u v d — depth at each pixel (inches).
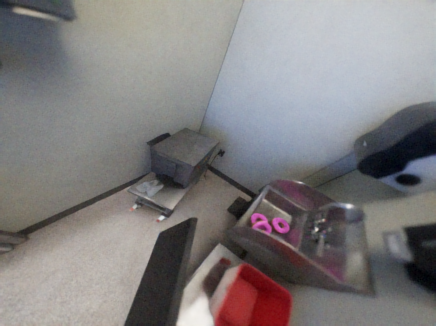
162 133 47.29
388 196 24.46
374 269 17.56
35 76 19.23
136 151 45.00
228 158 64.22
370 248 19.87
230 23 33.96
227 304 22.63
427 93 25.80
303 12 28.17
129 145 40.93
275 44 33.19
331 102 33.74
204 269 25.27
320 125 37.64
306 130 40.17
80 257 38.97
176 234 31.79
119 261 40.51
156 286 26.91
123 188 56.13
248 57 37.59
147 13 22.32
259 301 23.42
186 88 39.74
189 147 37.32
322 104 34.88
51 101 22.23
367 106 30.88
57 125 25.16
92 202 48.98
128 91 29.30
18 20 15.46
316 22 28.01
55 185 33.92
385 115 30.20
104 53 22.33
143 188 40.62
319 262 21.80
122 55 24.11
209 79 43.50
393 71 26.42
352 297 16.96
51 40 17.94
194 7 26.20
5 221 31.94
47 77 20.05
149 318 22.82
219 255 27.55
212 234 53.01
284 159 49.21
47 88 20.87
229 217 60.08
